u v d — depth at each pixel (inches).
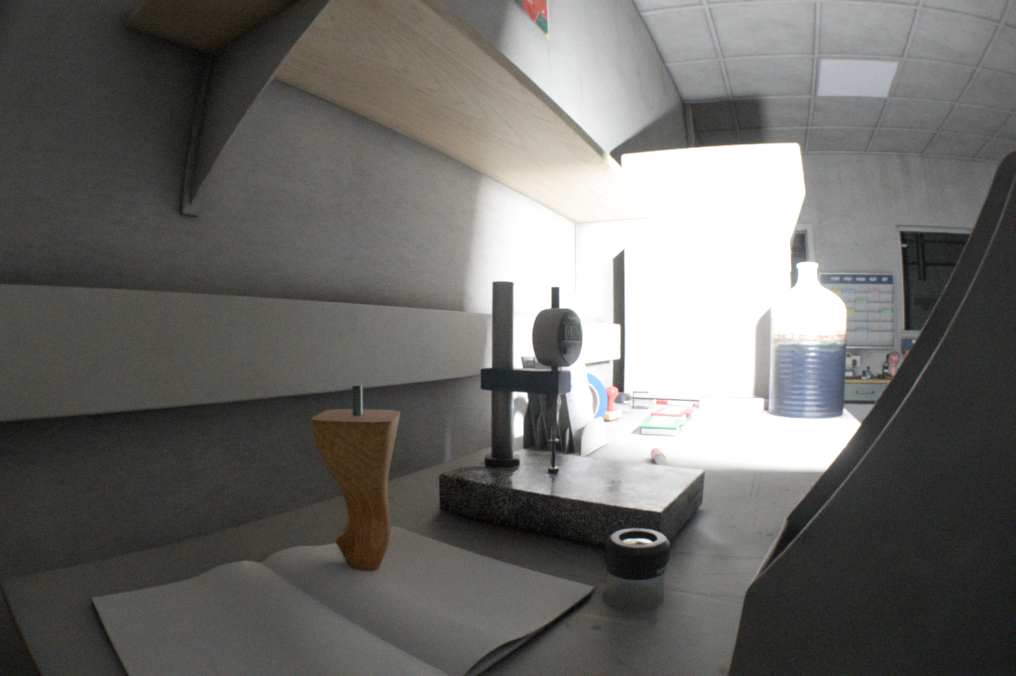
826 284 152.04
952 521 4.31
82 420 14.01
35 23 9.96
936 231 133.67
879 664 4.64
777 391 45.03
